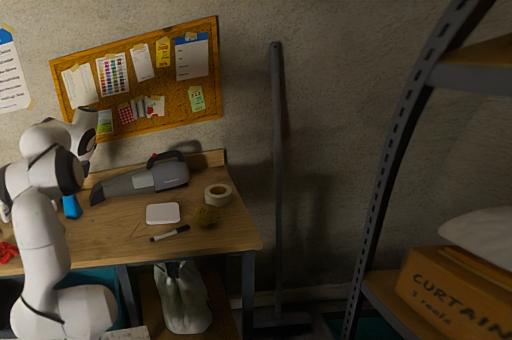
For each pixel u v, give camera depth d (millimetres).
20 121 1570
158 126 1482
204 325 1538
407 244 1609
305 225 1634
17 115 1557
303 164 1482
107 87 1427
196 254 1218
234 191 1376
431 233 1499
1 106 1544
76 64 1397
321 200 1555
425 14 1181
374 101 1313
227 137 1474
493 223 852
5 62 1442
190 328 1564
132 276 1900
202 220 1246
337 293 1805
